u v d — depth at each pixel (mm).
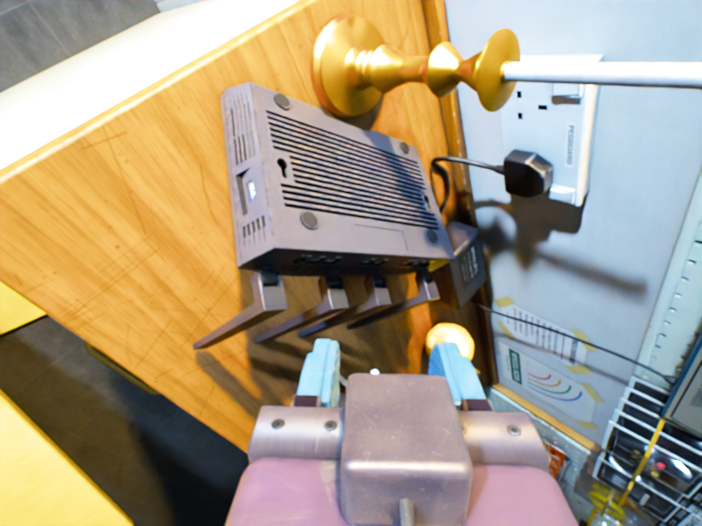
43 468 371
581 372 649
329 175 309
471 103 449
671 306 405
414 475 89
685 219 335
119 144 263
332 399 158
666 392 472
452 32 406
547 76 228
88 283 281
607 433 491
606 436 498
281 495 105
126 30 877
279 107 298
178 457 1431
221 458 1579
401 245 341
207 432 1481
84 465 1200
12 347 964
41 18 792
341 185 316
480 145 482
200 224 321
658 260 410
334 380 169
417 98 434
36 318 975
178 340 346
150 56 409
